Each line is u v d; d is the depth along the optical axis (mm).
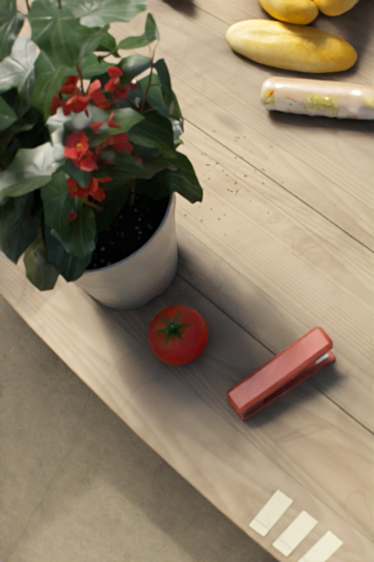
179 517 1342
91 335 716
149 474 1389
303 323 699
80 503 1371
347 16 883
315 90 779
